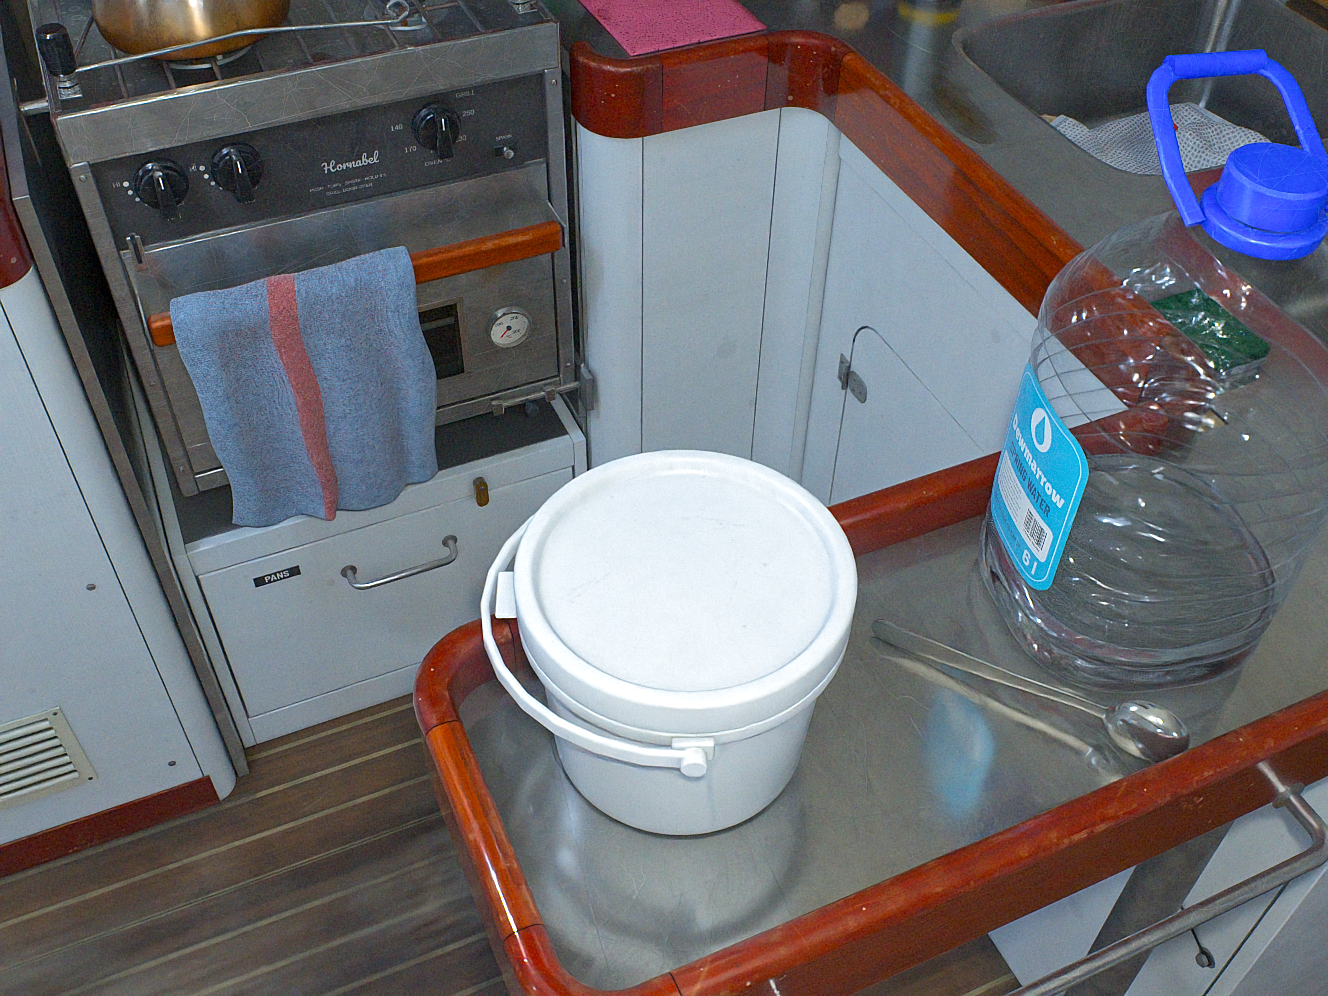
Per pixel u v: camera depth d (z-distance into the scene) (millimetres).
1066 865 736
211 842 1776
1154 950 1339
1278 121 1587
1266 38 1572
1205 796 758
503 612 700
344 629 1802
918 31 1480
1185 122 1630
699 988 650
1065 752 798
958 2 1535
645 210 1467
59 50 1193
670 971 659
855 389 1605
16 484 1337
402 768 1864
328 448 1487
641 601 691
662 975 657
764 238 1569
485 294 1524
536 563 704
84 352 1303
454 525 1755
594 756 715
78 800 1697
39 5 1455
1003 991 1643
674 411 1706
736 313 1633
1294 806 814
